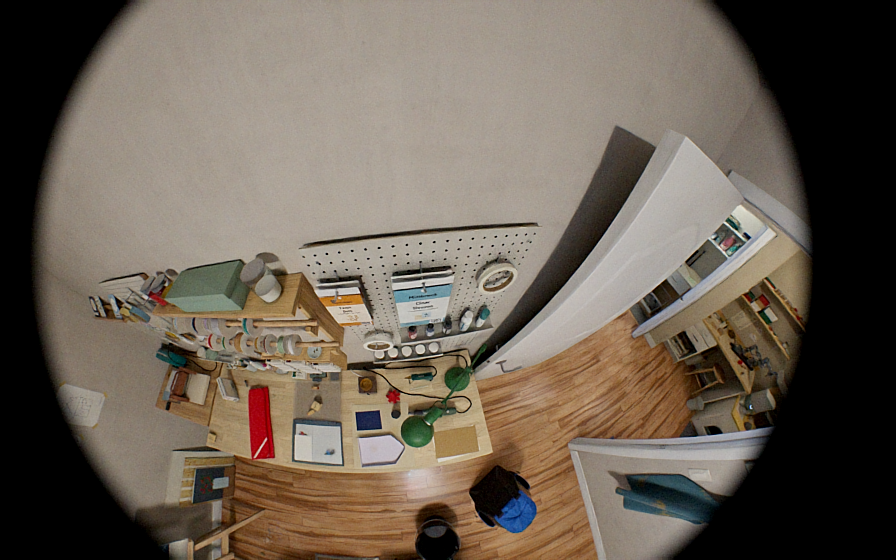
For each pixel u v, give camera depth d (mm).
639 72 137
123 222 161
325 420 740
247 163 204
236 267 312
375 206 311
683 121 179
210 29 67
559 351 1276
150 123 98
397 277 387
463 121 226
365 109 198
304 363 673
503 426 1290
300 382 861
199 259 301
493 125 232
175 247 257
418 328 631
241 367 832
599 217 407
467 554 527
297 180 248
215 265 312
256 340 482
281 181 242
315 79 155
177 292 252
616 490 426
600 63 145
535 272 552
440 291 413
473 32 137
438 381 920
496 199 334
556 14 107
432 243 361
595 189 334
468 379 904
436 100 201
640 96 168
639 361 1445
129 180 125
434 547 552
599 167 290
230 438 549
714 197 171
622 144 247
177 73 80
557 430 1178
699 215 216
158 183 159
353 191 283
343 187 275
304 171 241
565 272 598
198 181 191
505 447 1155
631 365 1441
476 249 392
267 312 320
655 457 362
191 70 87
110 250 178
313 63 141
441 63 165
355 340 738
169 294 245
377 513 783
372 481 976
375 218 329
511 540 567
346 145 228
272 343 494
